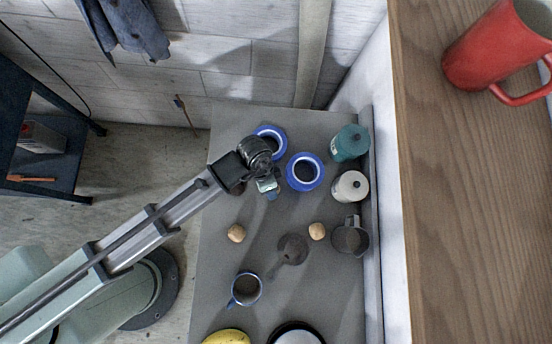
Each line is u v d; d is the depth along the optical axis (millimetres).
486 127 322
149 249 572
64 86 1327
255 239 772
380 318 685
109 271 536
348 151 750
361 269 778
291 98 1324
